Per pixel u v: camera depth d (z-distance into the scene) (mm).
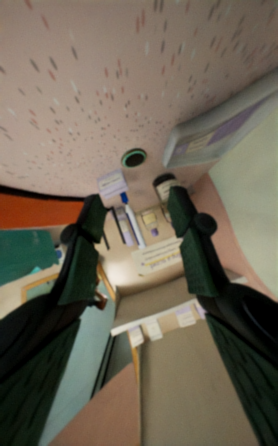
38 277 457
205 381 320
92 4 59
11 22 58
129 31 64
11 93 68
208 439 282
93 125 83
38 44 61
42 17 58
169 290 379
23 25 58
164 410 314
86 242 54
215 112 110
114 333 258
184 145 139
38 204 134
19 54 62
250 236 235
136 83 75
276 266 223
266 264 234
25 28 59
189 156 174
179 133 106
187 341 382
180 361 353
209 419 292
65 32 60
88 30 61
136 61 70
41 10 57
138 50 68
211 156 187
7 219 149
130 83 74
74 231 52
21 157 92
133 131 99
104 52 65
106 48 64
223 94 109
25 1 56
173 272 463
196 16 72
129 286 456
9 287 454
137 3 62
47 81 66
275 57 111
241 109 112
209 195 316
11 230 202
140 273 462
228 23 80
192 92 93
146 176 223
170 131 114
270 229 203
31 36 60
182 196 63
